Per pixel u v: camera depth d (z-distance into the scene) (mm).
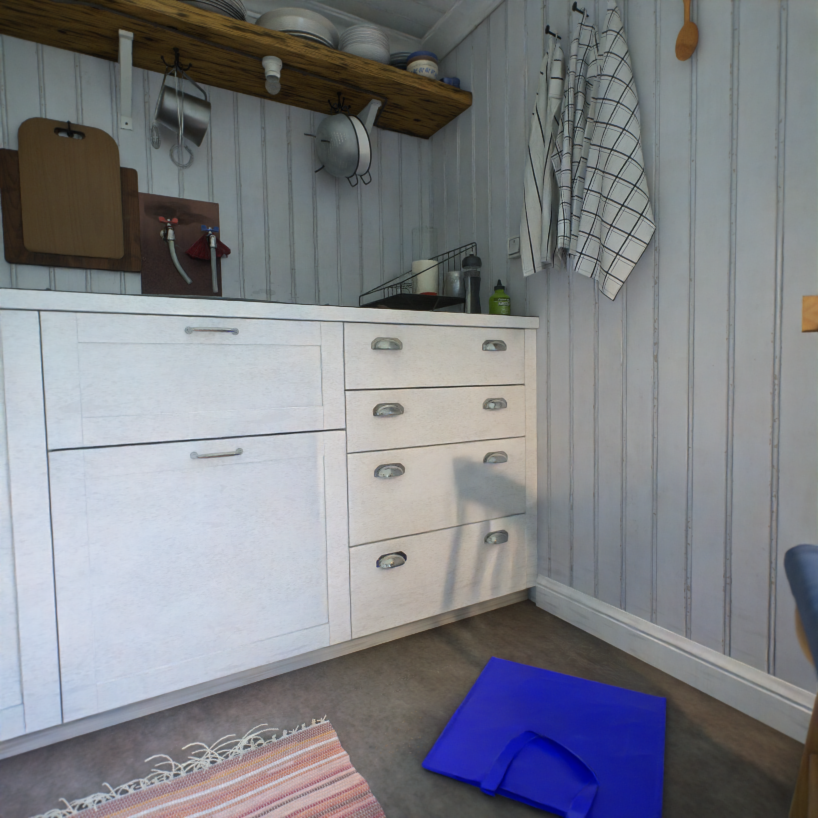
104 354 1050
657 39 1234
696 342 1185
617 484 1386
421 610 1443
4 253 1423
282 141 1803
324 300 1901
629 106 1236
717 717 1104
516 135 1657
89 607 1047
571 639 1439
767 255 1052
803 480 1014
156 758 1015
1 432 972
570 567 1545
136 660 1100
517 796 902
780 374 1044
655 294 1267
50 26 1388
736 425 1118
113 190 1532
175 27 1401
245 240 1754
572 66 1377
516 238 1630
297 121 1827
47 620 1012
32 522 994
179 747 1044
